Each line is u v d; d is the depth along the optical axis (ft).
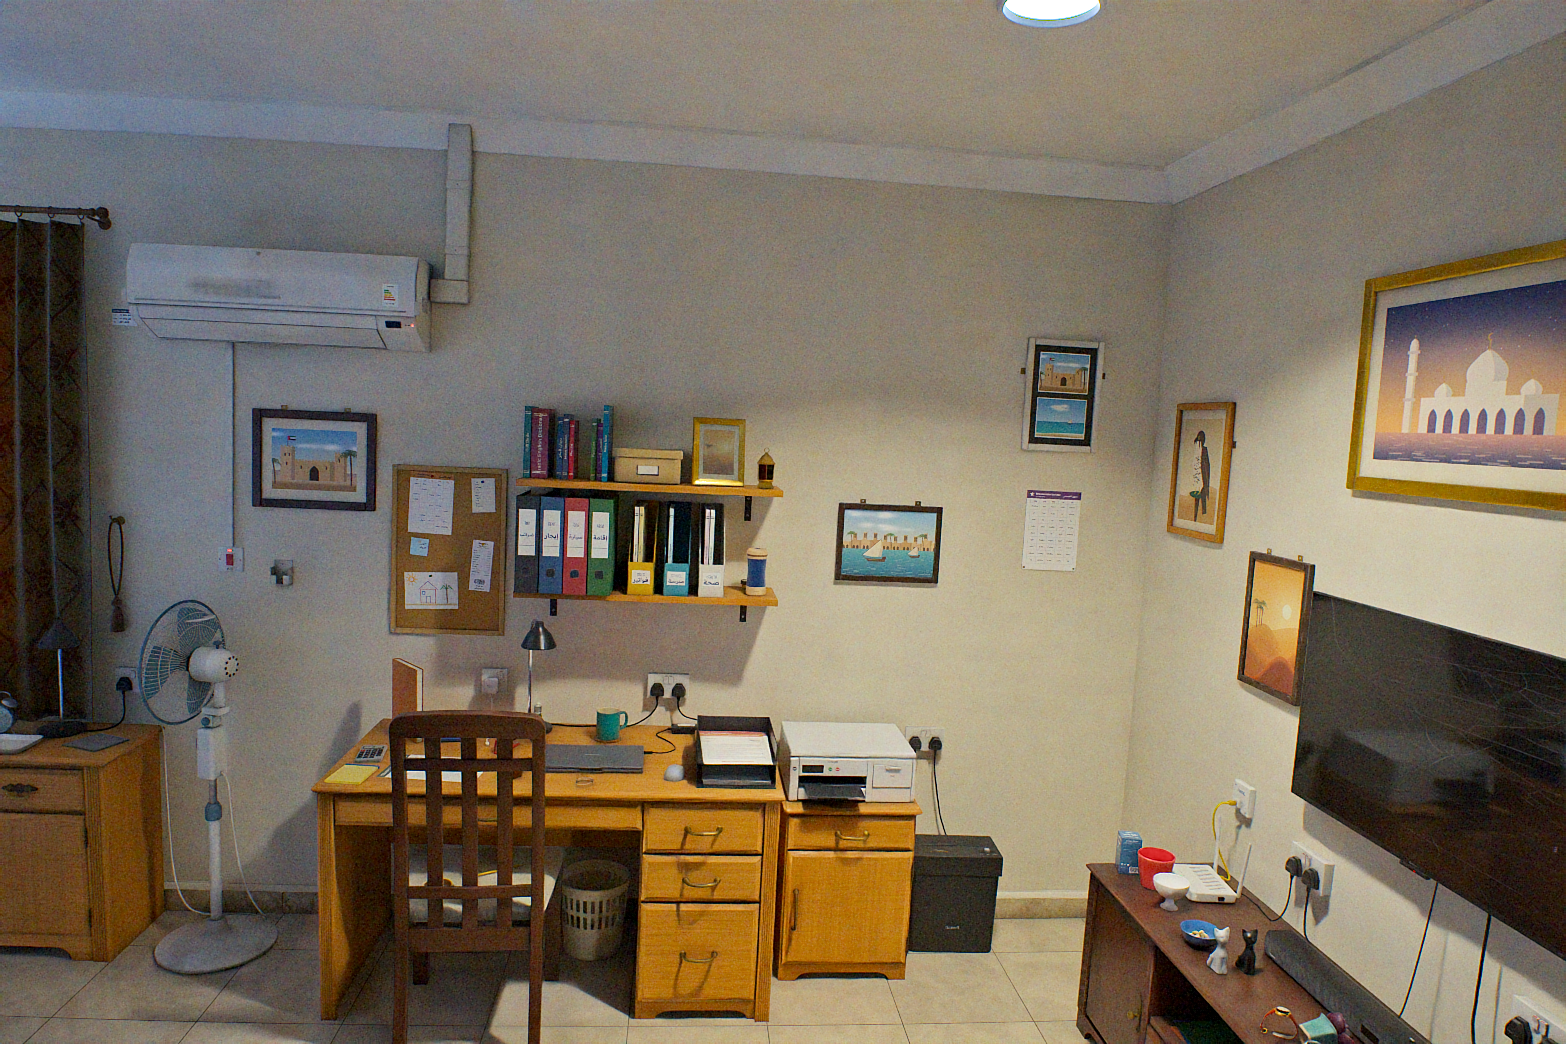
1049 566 12.226
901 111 10.115
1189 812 10.992
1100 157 11.335
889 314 11.736
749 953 10.044
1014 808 12.527
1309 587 8.957
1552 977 6.222
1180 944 8.516
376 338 10.784
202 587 11.310
